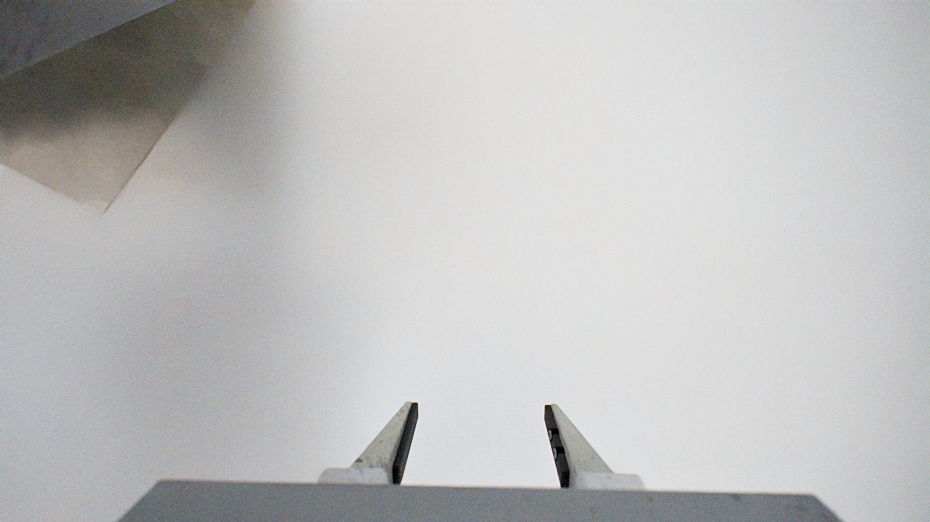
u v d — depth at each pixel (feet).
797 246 1.335
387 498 0.217
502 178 1.033
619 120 1.119
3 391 0.774
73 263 0.793
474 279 1.027
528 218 1.059
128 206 0.813
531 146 1.050
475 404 1.047
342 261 0.935
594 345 1.138
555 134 1.067
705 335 1.248
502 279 1.049
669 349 1.212
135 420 0.838
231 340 0.879
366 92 0.928
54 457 0.803
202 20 0.826
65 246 0.788
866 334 1.455
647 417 1.204
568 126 1.076
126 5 0.284
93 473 0.822
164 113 0.818
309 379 0.929
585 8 1.071
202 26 0.827
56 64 0.760
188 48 0.822
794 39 1.280
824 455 1.429
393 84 0.944
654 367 1.200
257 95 0.866
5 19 0.220
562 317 1.104
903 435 1.547
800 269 1.345
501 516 0.206
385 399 0.981
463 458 1.047
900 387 1.525
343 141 0.920
